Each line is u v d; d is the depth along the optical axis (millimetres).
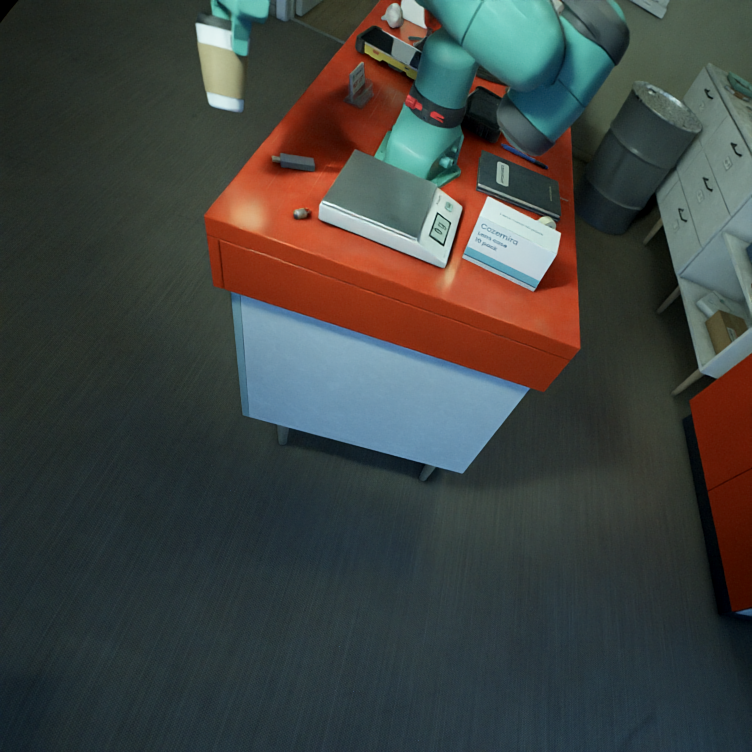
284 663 1191
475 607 1450
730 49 2896
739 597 1643
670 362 2544
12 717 954
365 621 1314
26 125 1782
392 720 1212
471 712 1290
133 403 1390
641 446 2109
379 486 1545
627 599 1665
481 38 556
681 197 2709
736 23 2789
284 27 2932
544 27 548
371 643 1290
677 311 2862
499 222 849
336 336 964
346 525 1437
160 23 2466
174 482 1319
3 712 952
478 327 879
